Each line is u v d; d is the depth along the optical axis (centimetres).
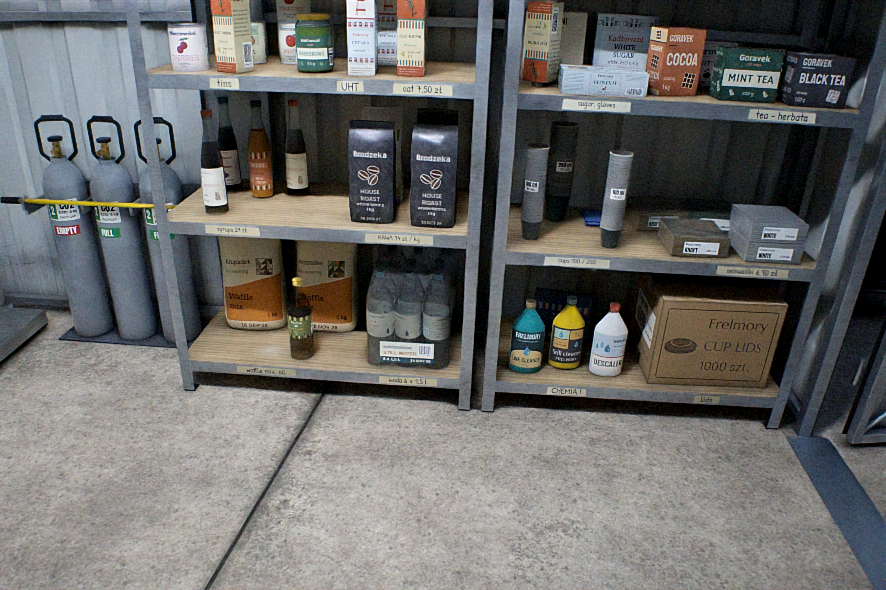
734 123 218.6
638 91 171.5
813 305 190.4
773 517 175.3
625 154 187.1
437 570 157.9
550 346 217.0
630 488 184.9
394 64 196.8
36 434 197.7
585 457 196.5
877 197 171.8
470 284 196.0
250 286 227.1
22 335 239.8
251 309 229.7
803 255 194.8
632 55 187.5
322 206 209.3
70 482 179.9
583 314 227.3
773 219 186.7
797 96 169.2
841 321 188.2
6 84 230.8
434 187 188.8
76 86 229.0
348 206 209.9
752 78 170.3
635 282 247.2
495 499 180.0
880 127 177.0
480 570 158.3
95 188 222.2
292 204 210.3
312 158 234.3
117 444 195.2
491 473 189.4
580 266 191.1
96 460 188.5
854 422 199.0
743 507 178.6
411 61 175.9
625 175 184.3
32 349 241.1
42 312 250.9
